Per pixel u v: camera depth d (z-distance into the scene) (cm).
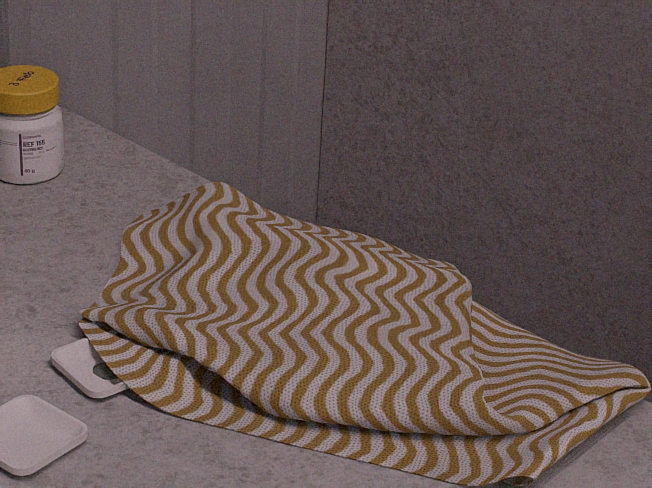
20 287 90.4
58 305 88.9
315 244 90.7
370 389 79.5
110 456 77.4
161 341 82.8
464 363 81.8
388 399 79.0
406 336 83.5
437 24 148.3
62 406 80.8
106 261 93.4
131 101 142.2
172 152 148.7
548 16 139.3
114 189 101.1
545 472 78.1
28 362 84.0
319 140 164.6
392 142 157.5
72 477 75.9
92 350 84.8
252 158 157.7
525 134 145.5
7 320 87.4
